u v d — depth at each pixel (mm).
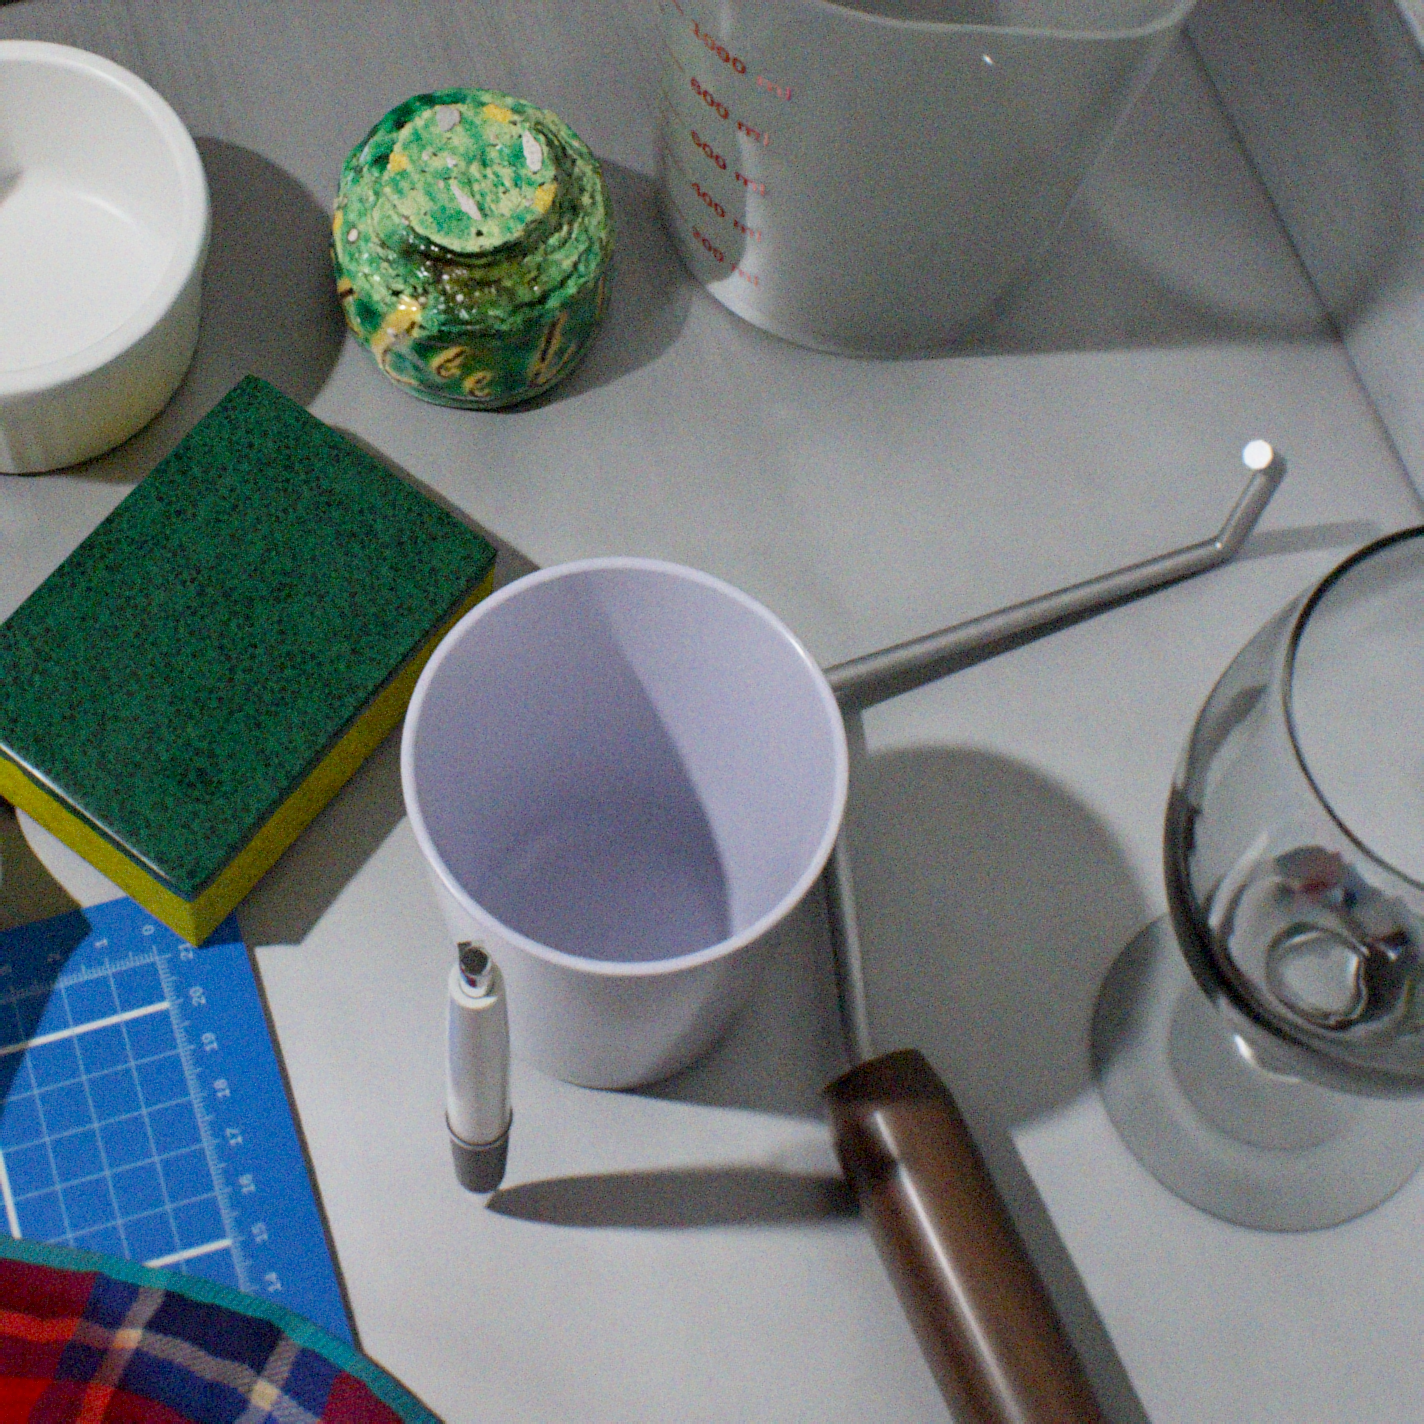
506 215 717
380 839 696
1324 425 740
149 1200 656
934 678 712
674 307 757
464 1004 540
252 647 683
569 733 660
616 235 734
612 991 584
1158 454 737
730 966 585
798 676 605
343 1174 661
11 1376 635
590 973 574
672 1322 646
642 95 786
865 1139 640
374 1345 645
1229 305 755
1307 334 751
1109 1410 637
